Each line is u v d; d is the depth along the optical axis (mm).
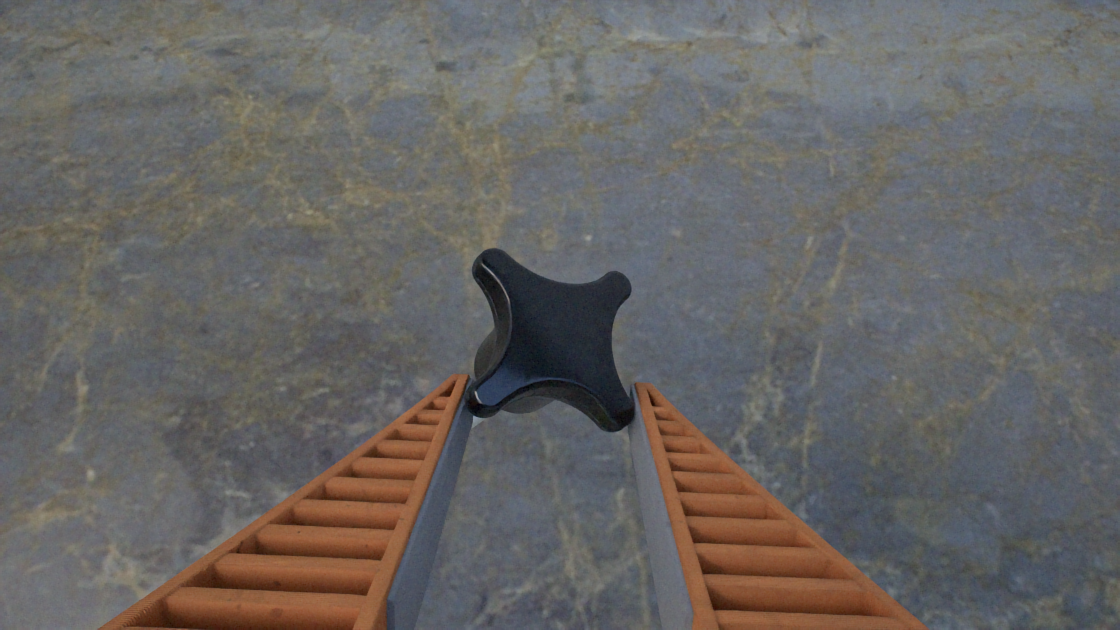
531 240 404
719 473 145
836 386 375
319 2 467
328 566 109
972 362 382
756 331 386
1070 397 376
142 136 426
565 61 453
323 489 133
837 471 359
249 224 405
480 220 409
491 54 454
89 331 379
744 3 473
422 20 463
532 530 345
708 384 375
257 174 417
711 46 459
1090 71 457
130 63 446
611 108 440
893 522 350
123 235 401
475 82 445
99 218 405
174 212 407
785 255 404
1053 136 438
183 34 455
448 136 430
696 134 434
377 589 104
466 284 394
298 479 352
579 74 449
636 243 405
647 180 421
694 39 461
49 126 427
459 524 346
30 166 417
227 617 101
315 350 378
